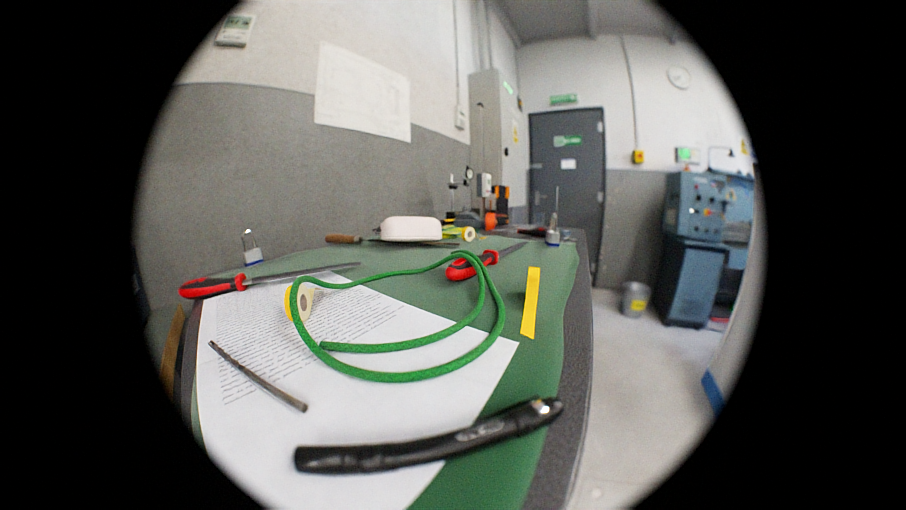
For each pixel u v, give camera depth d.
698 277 1.036
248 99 0.346
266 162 0.427
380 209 0.770
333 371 0.124
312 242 0.567
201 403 0.064
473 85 1.158
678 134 1.316
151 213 0.196
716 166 1.118
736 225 0.837
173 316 0.202
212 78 0.246
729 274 1.160
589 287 0.246
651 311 1.506
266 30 0.305
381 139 0.727
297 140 0.484
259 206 0.430
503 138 1.171
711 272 0.959
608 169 1.846
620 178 1.793
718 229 0.913
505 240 0.545
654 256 1.712
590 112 1.805
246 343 0.136
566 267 0.320
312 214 0.558
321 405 0.096
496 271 0.320
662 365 0.899
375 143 0.709
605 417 0.715
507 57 1.755
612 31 1.332
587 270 0.306
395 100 0.744
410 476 0.063
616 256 1.961
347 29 0.504
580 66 1.705
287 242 0.504
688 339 1.017
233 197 0.371
